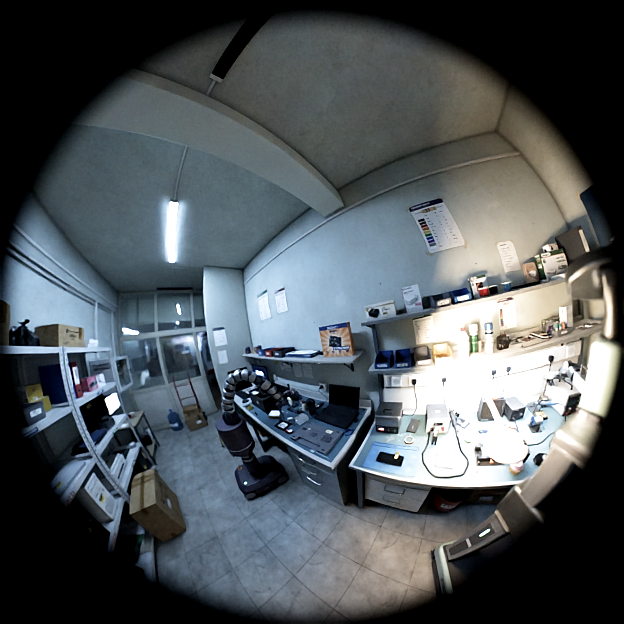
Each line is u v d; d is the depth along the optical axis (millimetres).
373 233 939
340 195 1057
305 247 1407
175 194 557
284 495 657
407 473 313
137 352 1841
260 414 1203
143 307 1639
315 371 1456
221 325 1995
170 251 1154
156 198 476
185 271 1775
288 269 1602
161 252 1093
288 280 1614
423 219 662
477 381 467
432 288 718
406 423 673
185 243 1196
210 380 4819
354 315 1131
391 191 755
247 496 564
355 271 1087
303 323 1511
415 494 251
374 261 973
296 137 470
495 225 304
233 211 1068
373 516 327
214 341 1855
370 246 975
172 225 829
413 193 648
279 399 1026
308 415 1125
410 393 804
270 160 499
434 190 533
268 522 343
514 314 307
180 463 754
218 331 1935
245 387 2023
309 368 1508
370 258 991
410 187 646
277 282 1754
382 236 897
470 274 519
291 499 611
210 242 1401
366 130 397
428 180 531
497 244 333
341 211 1068
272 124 340
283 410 1265
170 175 387
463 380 526
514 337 291
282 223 1494
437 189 514
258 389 1569
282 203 1159
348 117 313
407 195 684
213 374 5143
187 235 1093
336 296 1227
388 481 375
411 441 505
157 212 599
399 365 693
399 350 822
